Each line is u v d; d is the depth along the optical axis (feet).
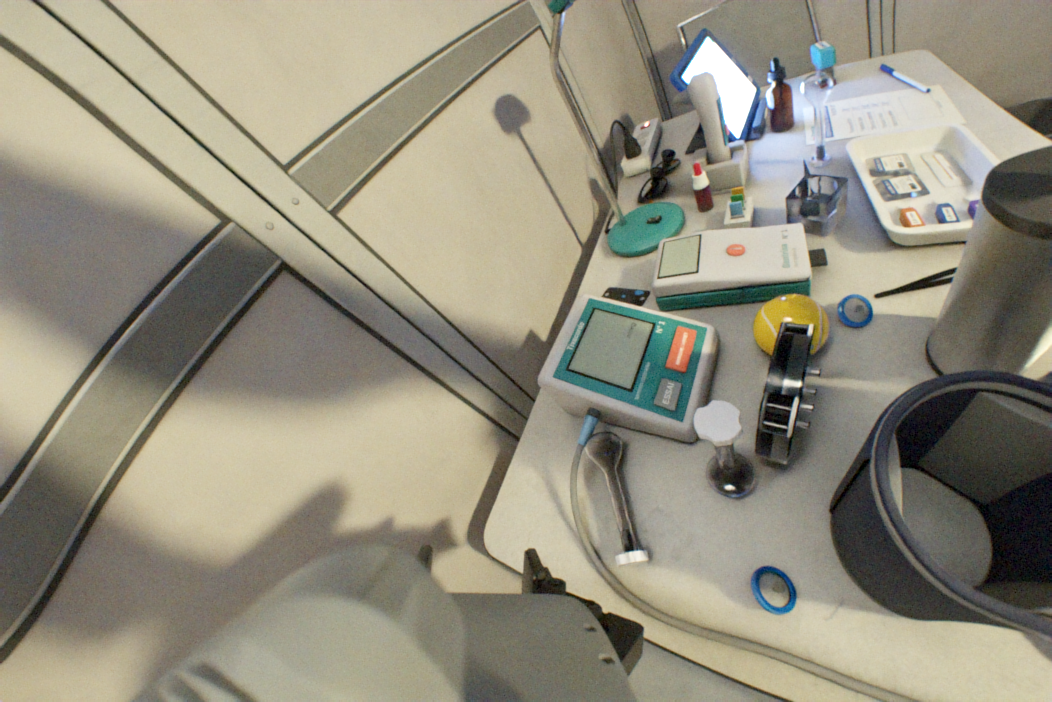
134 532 0.627
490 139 1.509
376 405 1.111
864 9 2.119
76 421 0.547
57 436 0.519
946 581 0.298
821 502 0.733
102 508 0.584
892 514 0.375
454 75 1.307
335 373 1.005
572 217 2.096
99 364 0.585
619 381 1.046
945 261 0.814
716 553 0.804
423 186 1.235
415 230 1.215
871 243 0.998
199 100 0.681
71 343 0.549
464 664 0.283
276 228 0.849
